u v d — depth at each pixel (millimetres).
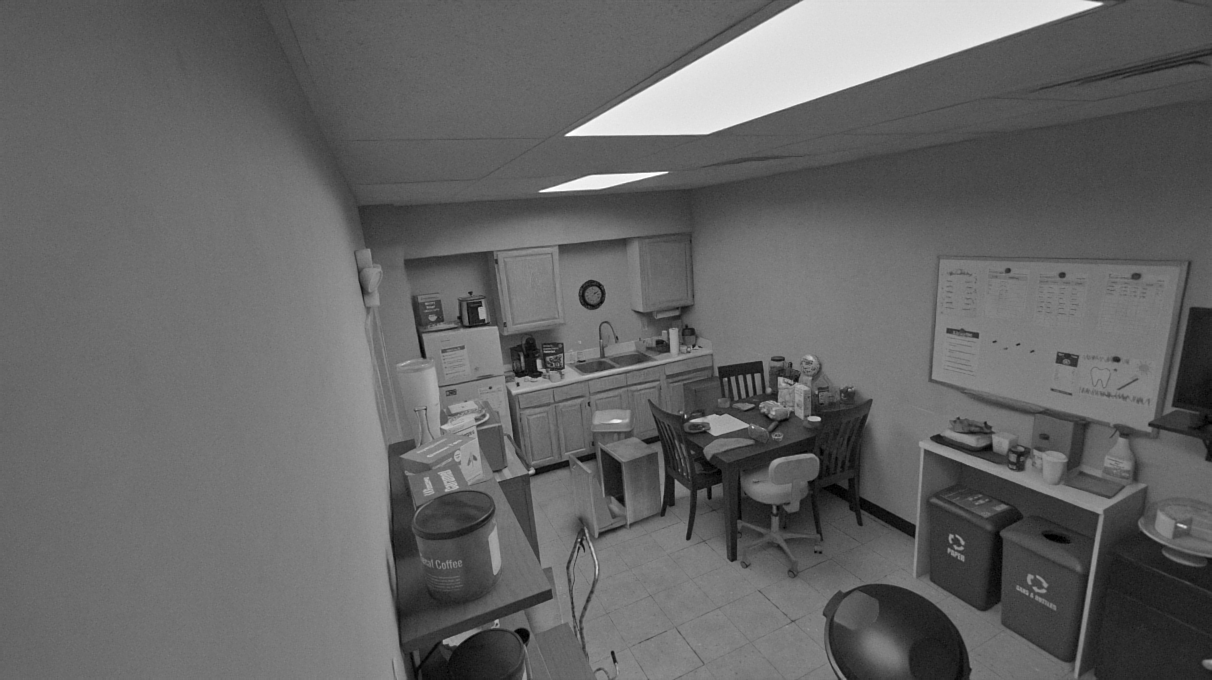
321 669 302
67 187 138
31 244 119
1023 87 1495
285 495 296
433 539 807
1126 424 2452
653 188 4783
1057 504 2793
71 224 136
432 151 1742
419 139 1514
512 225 4720
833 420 3470
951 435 2955
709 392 5266
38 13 140
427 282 4820
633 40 839
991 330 2930
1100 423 2539
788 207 4203
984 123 2184
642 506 4092
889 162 3333
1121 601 2287
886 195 3392
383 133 1389
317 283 625
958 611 2979
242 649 194
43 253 123
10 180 116
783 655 2783
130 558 134
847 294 3818
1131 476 2420
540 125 1460
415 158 1862
